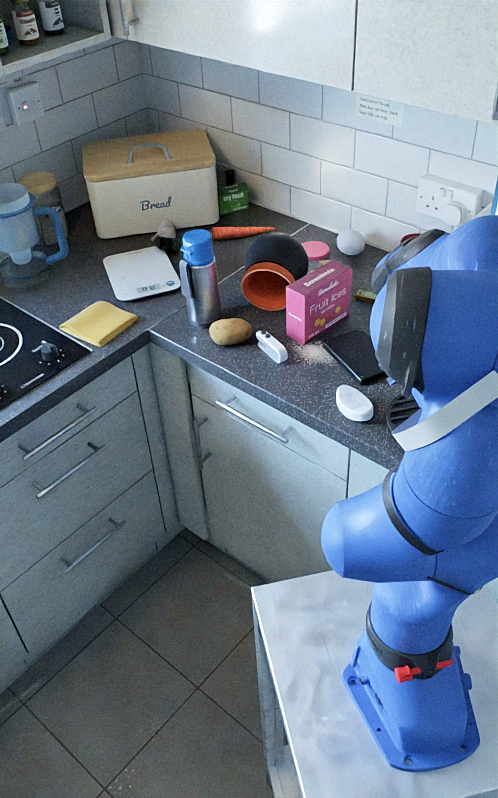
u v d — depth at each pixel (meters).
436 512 0.716
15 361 1.574
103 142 1.998
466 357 0.635
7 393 1.495
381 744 1.029
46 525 1.722
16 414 1.454
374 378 1.473
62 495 1.722
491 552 0.849
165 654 2.026
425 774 1.004
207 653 2.022
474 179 1.592
